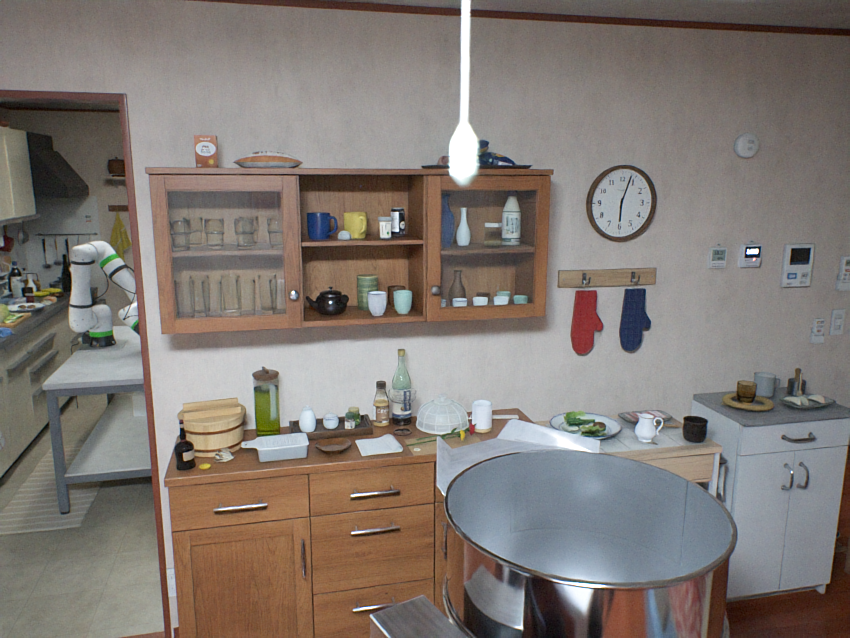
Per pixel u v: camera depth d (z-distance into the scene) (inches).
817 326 122.51
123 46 89.48
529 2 94.63
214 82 92.80
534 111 103.76
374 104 98.17
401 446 94.10
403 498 94.31
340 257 101.07
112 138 252.41
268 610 93.41
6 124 199.96
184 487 86.96
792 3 95.81
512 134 103.70
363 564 94.95
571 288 111.14
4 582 122.73
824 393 127.17
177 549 88.40
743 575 113.89
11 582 122.72
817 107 114.70
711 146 111.71
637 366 116.92
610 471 77.72
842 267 121.37
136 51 89.93
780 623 111.74
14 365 166.10
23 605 116.18
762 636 108.57
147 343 97.26
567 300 111.41
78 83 89.16
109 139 252.26
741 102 111.34
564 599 54.29
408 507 94.76
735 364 121.40
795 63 112.13
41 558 130.29
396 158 100.44
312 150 97.50
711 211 114.13
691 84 108.72
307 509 91.40
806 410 111.52
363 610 94.46
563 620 54.67
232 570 91.04
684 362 118.91
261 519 90.20
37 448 182.56
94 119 249.83
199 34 91.21
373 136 99.05
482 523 76.86
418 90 99.19
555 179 106.73
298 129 96.49
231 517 89.20
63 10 87.16
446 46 98.84
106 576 124.37
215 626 92.10
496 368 110.97
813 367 125.40
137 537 137.66
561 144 105.80
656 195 109.24
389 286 101.49
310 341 103.03
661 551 75.16
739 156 112.66
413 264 100.04
